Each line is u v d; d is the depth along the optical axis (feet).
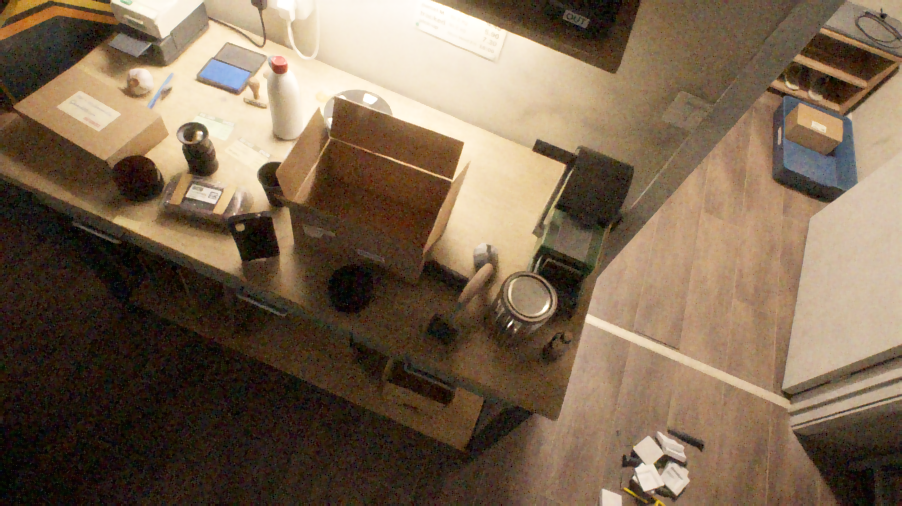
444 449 5.887
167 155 3.851
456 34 3.911
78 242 4.628
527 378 3.475
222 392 5.798
